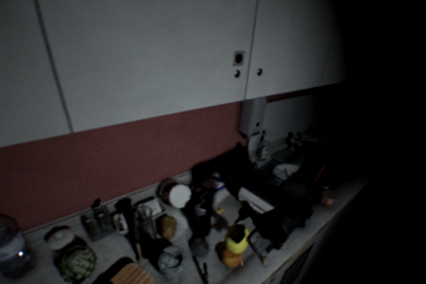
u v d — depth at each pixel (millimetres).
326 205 1040
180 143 1037
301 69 825
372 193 1852
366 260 1726
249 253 811
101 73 415
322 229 1025
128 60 435
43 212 776
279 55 711
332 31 845
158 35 449
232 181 1118
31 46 335
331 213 1016
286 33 685
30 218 756
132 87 464
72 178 790
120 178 917
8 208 698
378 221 2115
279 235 472
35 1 329
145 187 1022
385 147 1660
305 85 893
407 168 2163
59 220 823
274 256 804
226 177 1229
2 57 319
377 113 2267
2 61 321
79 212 864
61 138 709
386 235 1961
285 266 879
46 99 378
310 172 554
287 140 1655
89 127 445
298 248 841
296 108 1534
